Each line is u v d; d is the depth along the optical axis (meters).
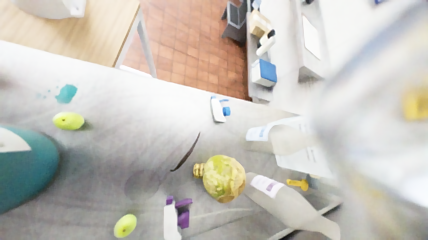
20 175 0.145
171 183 0.273
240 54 1.729
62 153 0.201
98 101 0.233
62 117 0.187
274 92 1.176
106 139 0.230
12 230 0.168
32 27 0.306
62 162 0.199
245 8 1.512
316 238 0.307
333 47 0.755
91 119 0.224
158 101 0.286
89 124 0.222
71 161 0.204
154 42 1.159
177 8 1.338
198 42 1.407
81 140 0.214
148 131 0.267
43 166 0.170
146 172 0.253
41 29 0.313
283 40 1.131
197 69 1.346
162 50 1.185
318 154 0.320
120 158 0.236
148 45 0.634
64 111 0.209
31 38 0.303
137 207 0.238
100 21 0.378
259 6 1.388
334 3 0.774
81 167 0.209
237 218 0.342
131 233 0.228
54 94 0.206
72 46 0.338
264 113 0.467
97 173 0.217
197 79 1.327
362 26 0.644
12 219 0.169
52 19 0.326
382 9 0.585
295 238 0.305
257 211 0.380
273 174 0.441
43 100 0.199
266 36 1.100
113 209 0.221
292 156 0.393
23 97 0.190
